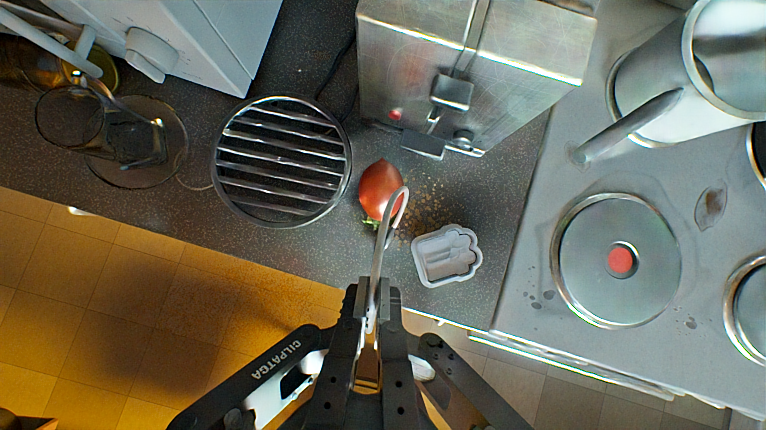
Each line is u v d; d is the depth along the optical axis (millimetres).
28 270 1172
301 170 358
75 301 1175
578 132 396
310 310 1227
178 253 1211
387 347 118
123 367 1169
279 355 110
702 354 385
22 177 337
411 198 364
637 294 376
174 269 1206
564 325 377
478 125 281
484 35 186
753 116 303
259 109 342
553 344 374
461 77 217
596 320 375
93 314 1175
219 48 275
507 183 372
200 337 1194
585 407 1271
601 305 372
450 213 365
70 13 263
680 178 400
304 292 1231
